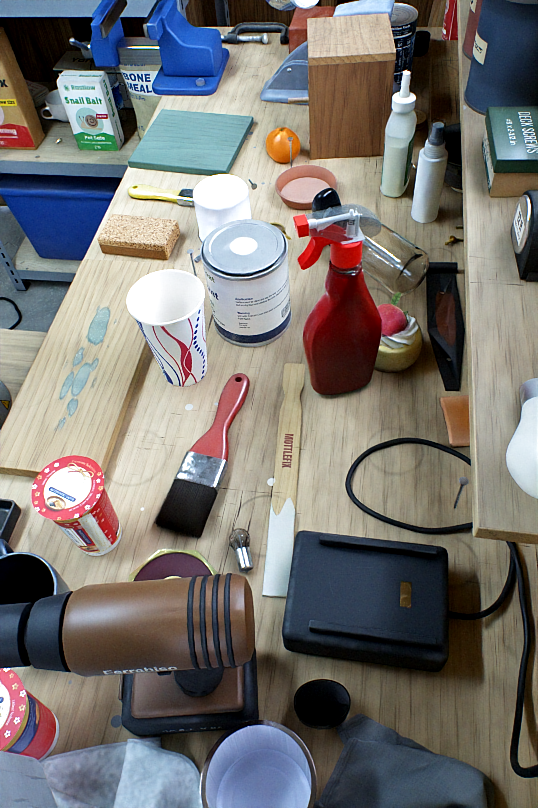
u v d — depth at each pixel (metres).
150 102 1.717
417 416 0.761
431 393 0.780
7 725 0.487
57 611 0.421
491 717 0.566
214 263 0.757
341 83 0.980
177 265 0.950
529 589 0.631
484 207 0.671
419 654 0.558
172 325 0.703
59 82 1.675
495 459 0.493
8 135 1.821
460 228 0.954
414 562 0.606
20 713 0.492
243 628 0.408
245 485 0.722
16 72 1.711
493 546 0.660
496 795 0.532
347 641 0.568
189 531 0.682
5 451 0.750
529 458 0.440
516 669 0.588
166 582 0.433
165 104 1.226
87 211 1.989
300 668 0.602
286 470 0.726
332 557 0.614
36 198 1.975
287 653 0.611
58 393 0.796
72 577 0.671
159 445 0.762
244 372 0.820
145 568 0.663
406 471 0.718
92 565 0.677
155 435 0.771
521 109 0.692
